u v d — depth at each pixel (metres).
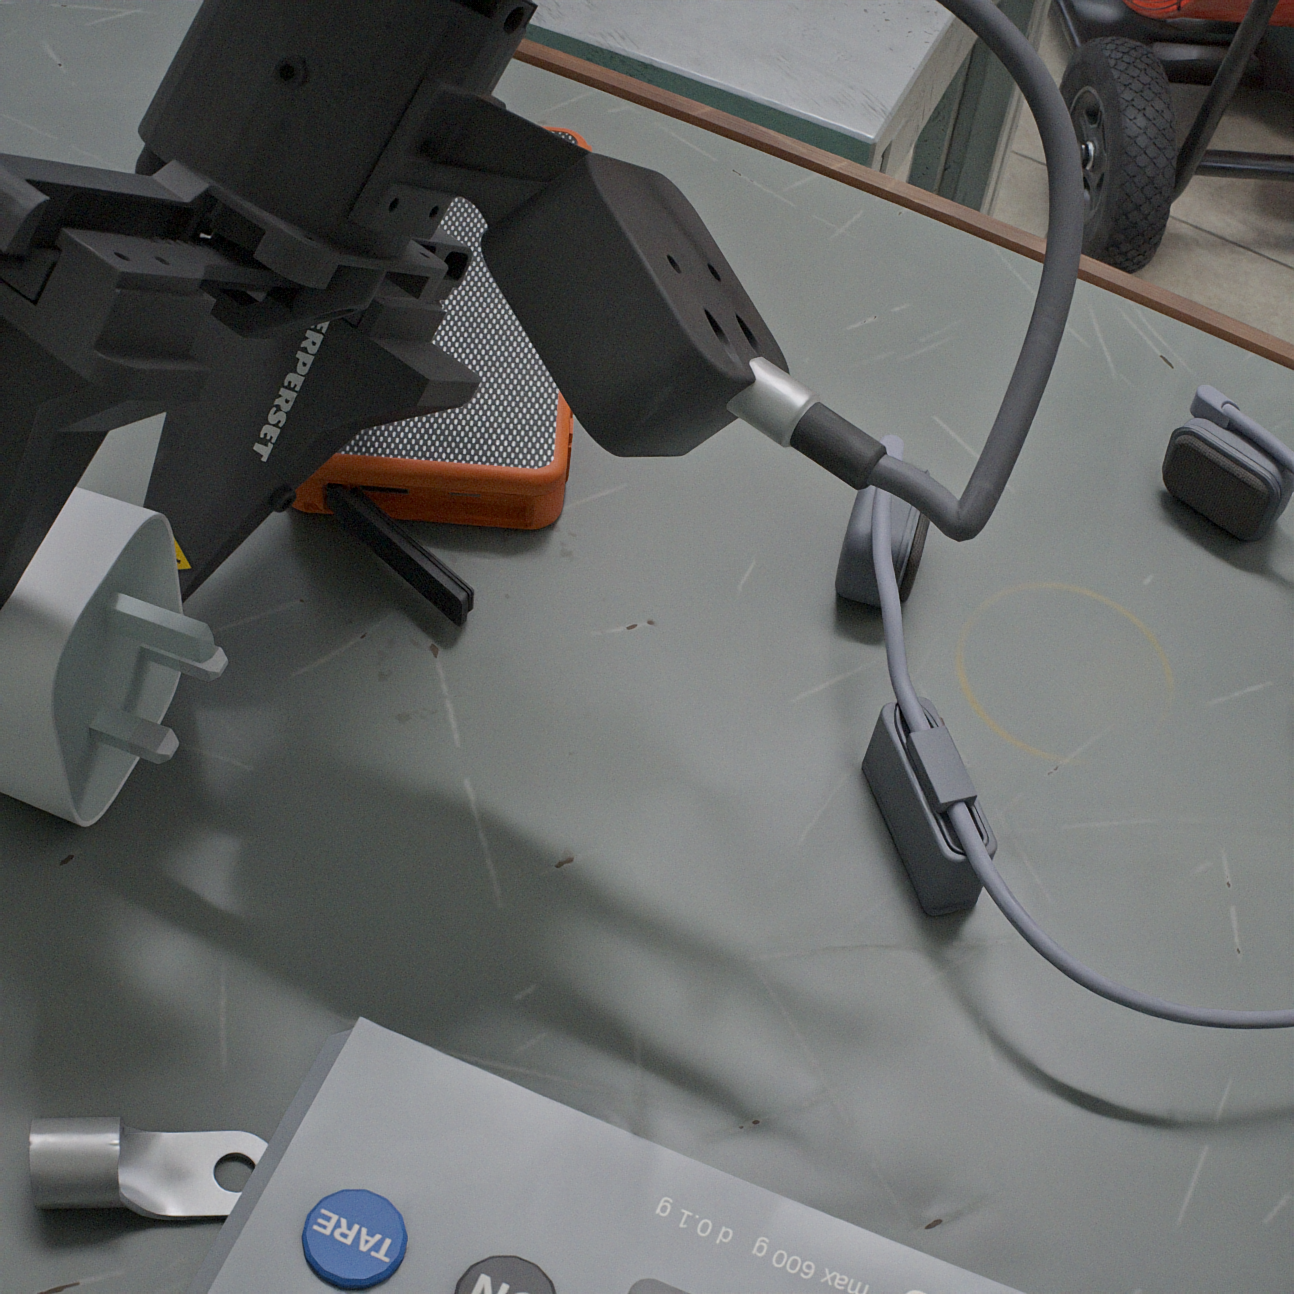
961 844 0.457
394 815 0.470
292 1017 0.440
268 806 0.468
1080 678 0.513
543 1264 0.373
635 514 0.527
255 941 0.449
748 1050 0.447
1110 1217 0.433
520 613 0.506
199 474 0.471
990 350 0.574
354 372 0.461
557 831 0.473
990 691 0.507
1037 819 0.488
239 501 0.468
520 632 0.502
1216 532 0.545
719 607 0.513
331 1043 0.398
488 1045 0.441
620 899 0.464
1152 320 0.588
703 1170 0.386
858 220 0.598
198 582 0.474
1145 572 0.534
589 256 0.371
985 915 0.472
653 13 0.730
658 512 0.528
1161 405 0.569
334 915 0.454
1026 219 1.987
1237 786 0.499
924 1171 0.435
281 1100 0.429
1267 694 0.516
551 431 0.514
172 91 0.395
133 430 0.526
